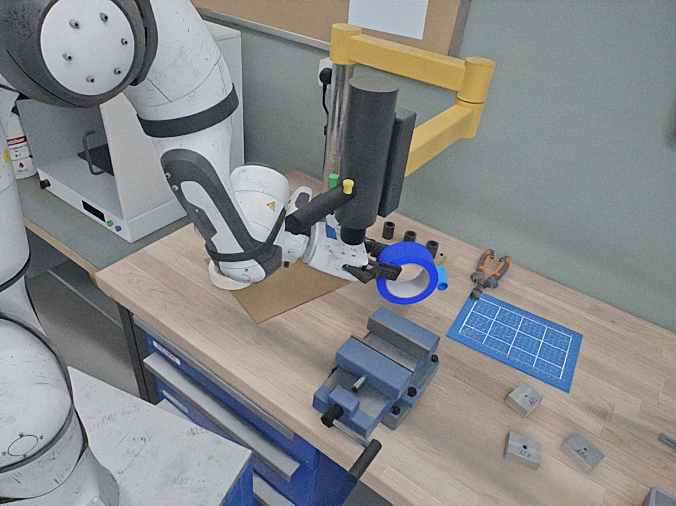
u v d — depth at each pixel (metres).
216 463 0.757
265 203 0.679
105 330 2.047
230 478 0.740
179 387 1.048
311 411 0.805
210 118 0.505
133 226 1.231
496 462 0.760
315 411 0.806
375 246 0.898
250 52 1.398
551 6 0.909
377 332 0.848
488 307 1.046
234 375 0.853
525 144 1.053
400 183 0.732
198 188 0.544
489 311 1.036
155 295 0.992
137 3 0.405
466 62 0.880
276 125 1.468
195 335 0.916
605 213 1.020
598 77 0.916
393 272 0.853
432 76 0.929
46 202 1.366
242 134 1.421
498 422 0.819
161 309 0.962
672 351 0.991
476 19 0.997
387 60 0.969
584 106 0.952
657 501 0.724
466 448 0.775
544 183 1.067
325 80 1.203
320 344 0.925
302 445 0.896
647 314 1.064
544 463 0.766
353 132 0.614
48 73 0.320
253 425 0.987
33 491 0.553
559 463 0.768
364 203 0.671
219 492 0.722
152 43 0.414
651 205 0.961
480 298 1.068
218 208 0.568
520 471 0.751
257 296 1.012
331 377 0.772
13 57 0.310
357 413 0.723
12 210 0.401
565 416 0.841
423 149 0.780
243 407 0.974
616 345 0.991
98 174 1.128
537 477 0.746
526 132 1.040
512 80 1.009
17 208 0.411
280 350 0.904
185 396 1.043
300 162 1.479
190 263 1.083
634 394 0.893
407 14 1.065
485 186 1.153
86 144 1.072
